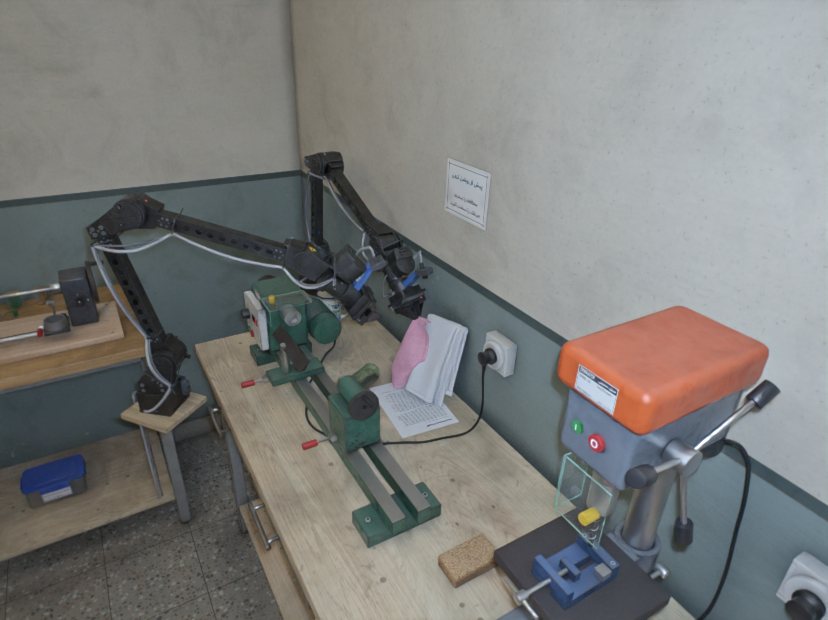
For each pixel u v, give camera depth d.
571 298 1.156
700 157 0.852
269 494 1.266
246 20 2.064
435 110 1.432
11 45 1.761
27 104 1.842
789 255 0.774
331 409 1.303
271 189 2.377
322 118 2.076
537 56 1.092
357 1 1.658
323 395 1.597
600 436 0.683
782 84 0.736
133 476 2.230
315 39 1.975
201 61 2.045
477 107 1.284
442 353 1.535
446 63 1.349
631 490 1.129
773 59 0.738
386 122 1.666
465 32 1.263
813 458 0.806
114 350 1.775
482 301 1.437
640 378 0.621
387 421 1.503
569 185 1.093
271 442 1.418
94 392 2.355
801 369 0.793
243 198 2.332
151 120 2.042
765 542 0.900
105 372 2.343
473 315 1.488
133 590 1.971
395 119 1.616
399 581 1.082
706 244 0.875
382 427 1.481
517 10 1.112
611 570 0.820
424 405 1.569
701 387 0.634
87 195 2.038
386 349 1.825
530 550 0.877
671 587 1.094
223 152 2.216
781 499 0.861
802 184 0.741
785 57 0.726
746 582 0.947
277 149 2.319
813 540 0.833
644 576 0.843
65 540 2.147
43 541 1.953
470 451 1.409
